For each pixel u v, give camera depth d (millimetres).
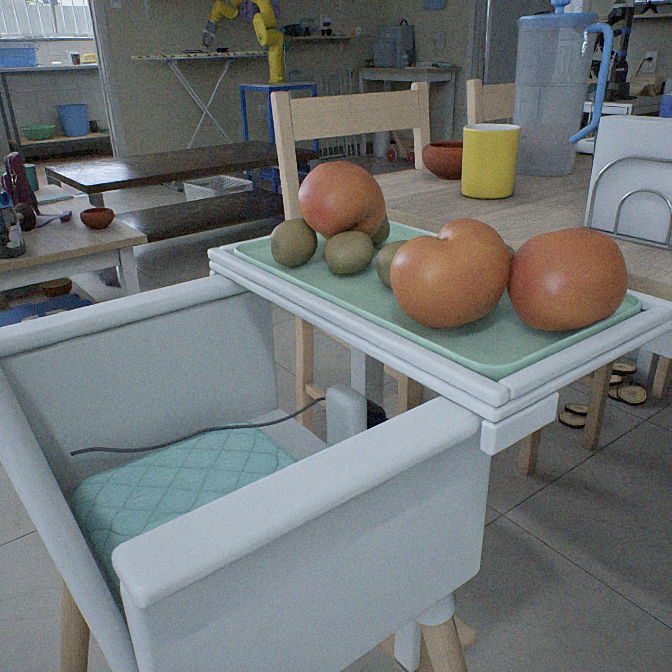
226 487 583
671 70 3767
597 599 1155
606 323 474
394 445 378
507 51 5033
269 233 3445
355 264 589
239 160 3014
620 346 467
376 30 5463
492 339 473
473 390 399
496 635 1090
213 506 332
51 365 562
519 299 466
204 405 679
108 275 2724
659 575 1203
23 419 262
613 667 1030
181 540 309
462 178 908
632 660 1041
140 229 2968
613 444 1593
